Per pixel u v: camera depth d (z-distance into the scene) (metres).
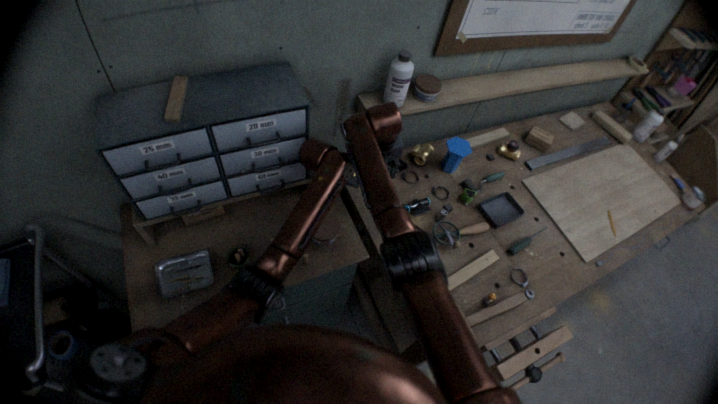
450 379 0.446
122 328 1.438
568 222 1.290
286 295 1.059
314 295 1.171
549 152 1.518
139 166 0.719
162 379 0.329
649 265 2.259
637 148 1.661
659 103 1.846
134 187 0.759
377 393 0.334
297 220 0.755
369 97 1.073
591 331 1.922
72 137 0.769
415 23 0.945
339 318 1.595
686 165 2.442
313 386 0.328
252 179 0.916
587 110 1.768
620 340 1.913
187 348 0.455
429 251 0.604
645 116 1.759
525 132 1.569
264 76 0.818
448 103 1.124
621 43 1.456
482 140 1.461
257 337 0.356
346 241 1.063
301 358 0.343
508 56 1.225
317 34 0.851
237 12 0.721
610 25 1.283
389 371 0.352
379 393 0.334
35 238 0.886
